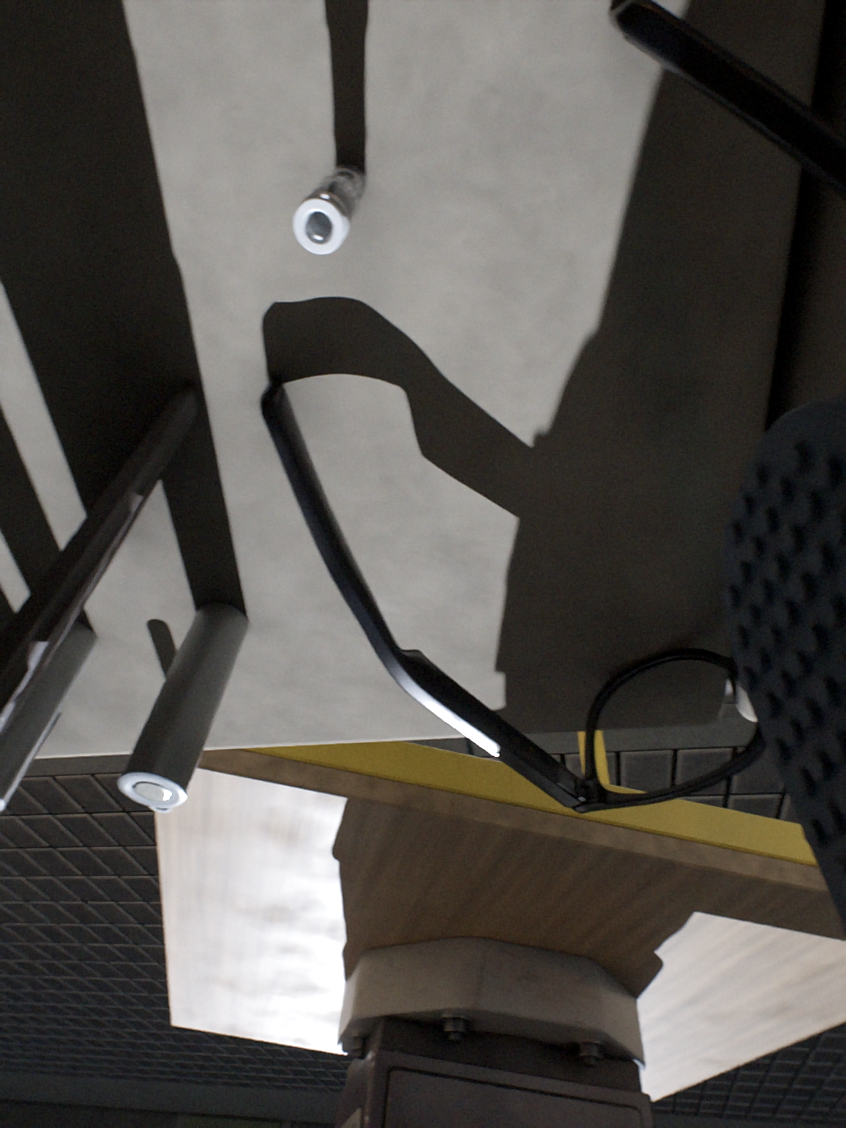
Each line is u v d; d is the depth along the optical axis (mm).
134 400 176
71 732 287
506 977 465
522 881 417
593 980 479
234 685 254
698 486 178
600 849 381
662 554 194
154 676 255
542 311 151
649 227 138
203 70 127
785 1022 541
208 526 203
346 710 259
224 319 159
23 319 164
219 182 140
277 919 495
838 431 53
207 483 192
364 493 189
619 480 179
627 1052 483
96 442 186
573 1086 464
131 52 126
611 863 391
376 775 384
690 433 168
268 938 522
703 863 387
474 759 405
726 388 159
